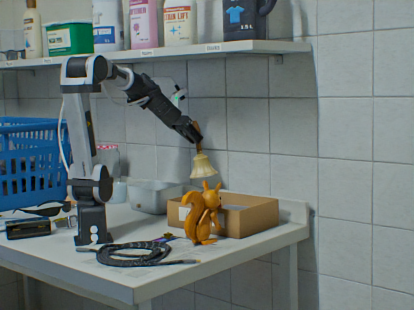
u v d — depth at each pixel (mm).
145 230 1518
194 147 1815
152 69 1903
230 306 1788
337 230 1508
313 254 1565
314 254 1563
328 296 1548
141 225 1573
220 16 1689
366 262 1462
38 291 2532
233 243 1374
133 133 2000
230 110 1702
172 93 1676
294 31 1528
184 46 1456
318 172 1527
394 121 1373
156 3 1719
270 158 1625
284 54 1556
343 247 1501
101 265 1234
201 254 1293
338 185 1491
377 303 1455
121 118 2034
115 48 1765
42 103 2352
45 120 2086
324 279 1550
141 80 1570
